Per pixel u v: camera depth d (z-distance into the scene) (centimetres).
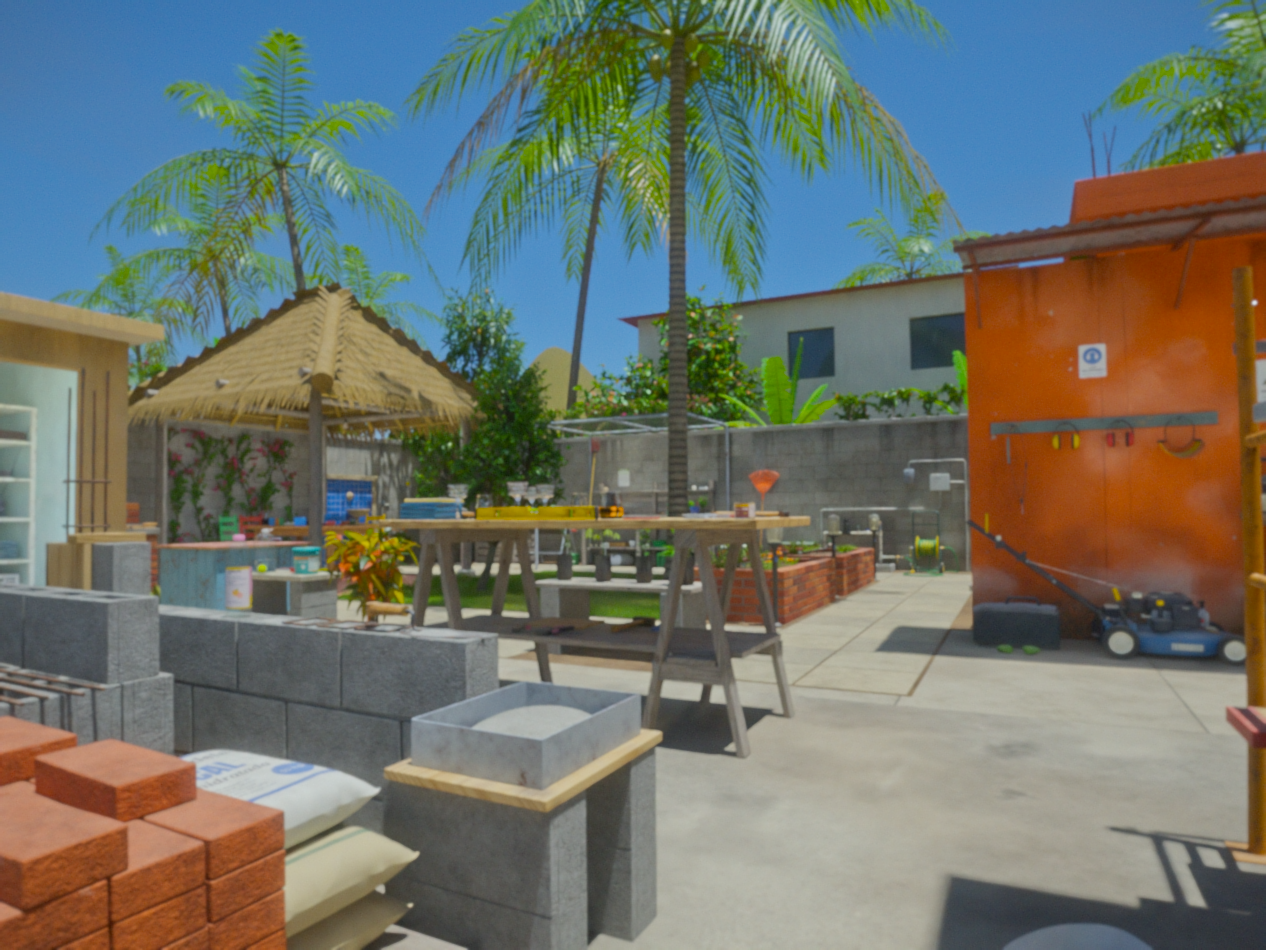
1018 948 100.8
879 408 1203.5
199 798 105.9
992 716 325.9
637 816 159.1
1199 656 446.8
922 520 1129.6
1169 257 495.2
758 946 154.1
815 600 691.7
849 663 444.0
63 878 77.5
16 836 79.8
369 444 1362.8
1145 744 281.7
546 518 311.1
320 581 580.6
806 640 526.1
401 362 994.6
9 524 716.0
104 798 97.3
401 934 137.6
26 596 189.0
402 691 179.2
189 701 216.0
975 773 255.0
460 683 171.4
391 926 140.3
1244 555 190.7
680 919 165.1
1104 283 512.3
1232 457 477.2
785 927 161.2
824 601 722.3
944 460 1115.7
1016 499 534.2
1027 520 530.7
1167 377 494.5
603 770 145.9
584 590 511.3
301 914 115.8
